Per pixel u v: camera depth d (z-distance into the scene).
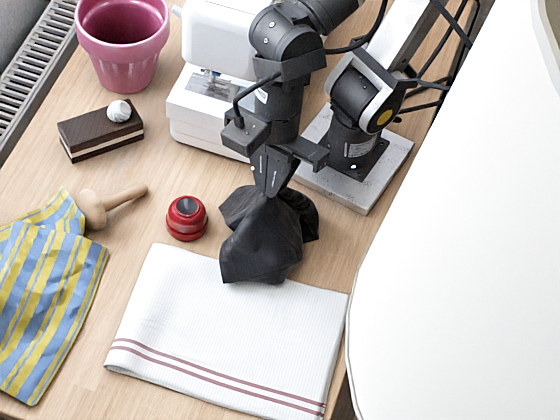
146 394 1.182
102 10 1.425
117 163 1.381
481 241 0.371
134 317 1.225
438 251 0.410
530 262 0.342
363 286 0.537
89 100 1.446
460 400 0.417
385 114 1.239
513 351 0.369
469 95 0.387
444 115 0.430
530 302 0.349
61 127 1.363
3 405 1.173
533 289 0.345
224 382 1.183
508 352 0.372
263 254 1.229
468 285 0.387
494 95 0.356
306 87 1.462
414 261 0.440
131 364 1.186
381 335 0.489
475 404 0.406
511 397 0.381
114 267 1.284
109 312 1.245
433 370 0.431
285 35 1.016
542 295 0.342
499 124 0.351
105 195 1.349
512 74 0.341
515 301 0.358
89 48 1.359
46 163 1.380
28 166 1.377
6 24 1.579
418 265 0.435
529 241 0.339
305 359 1.201
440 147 0.419
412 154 1.391
